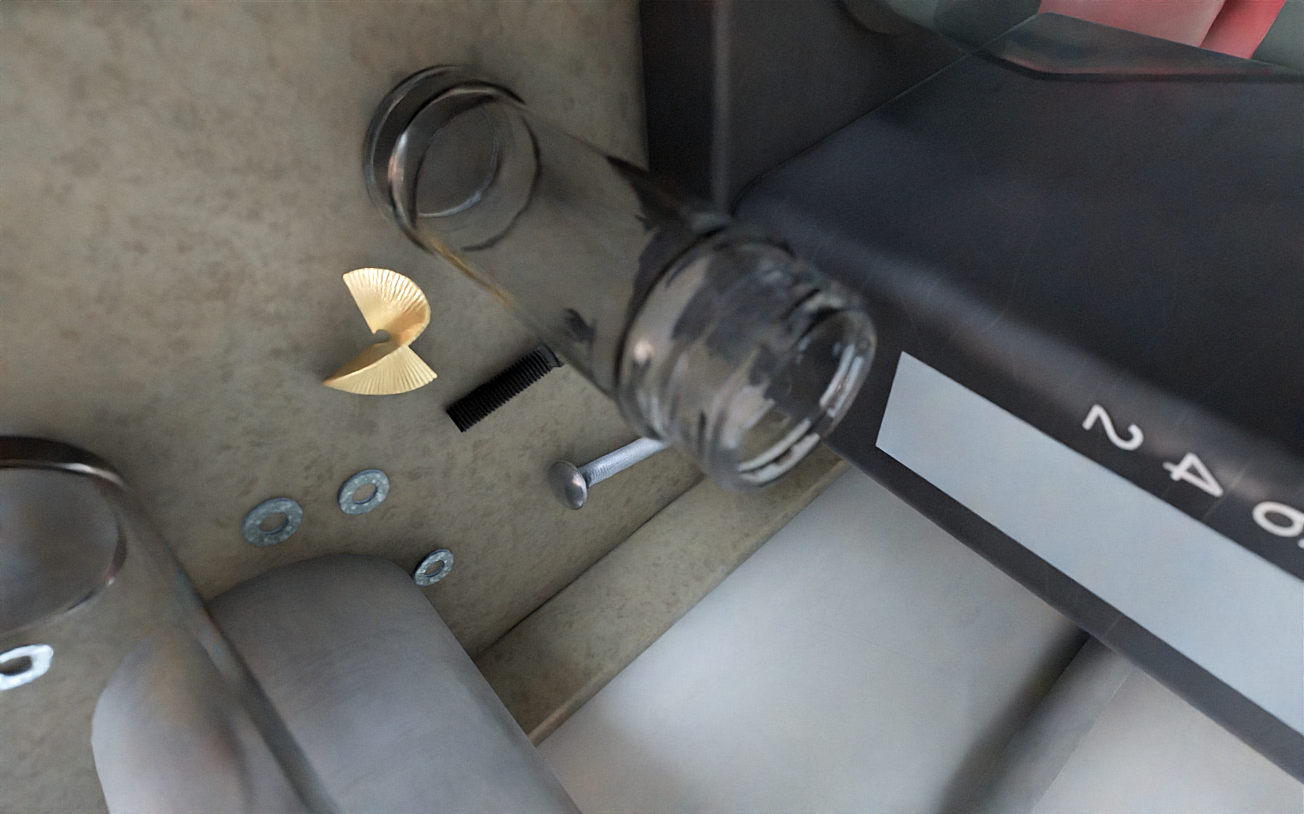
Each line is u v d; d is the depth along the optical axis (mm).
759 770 320
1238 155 208
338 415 218
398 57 173
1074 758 313
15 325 150
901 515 401
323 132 171
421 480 257
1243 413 147
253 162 164
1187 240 185
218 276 172
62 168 141
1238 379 153
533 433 286
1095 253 184
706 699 342
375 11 164
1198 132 218
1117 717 323
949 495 210
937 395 192
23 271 146
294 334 194
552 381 276
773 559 389
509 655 348
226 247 170
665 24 198
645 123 229
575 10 198
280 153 167
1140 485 160
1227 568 154
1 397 155
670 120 218
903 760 318
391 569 262
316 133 170
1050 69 252
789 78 211
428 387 236
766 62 201
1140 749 313
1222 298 170
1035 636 350
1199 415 149
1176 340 162
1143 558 169
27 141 136
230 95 154
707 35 188
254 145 162
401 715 203
